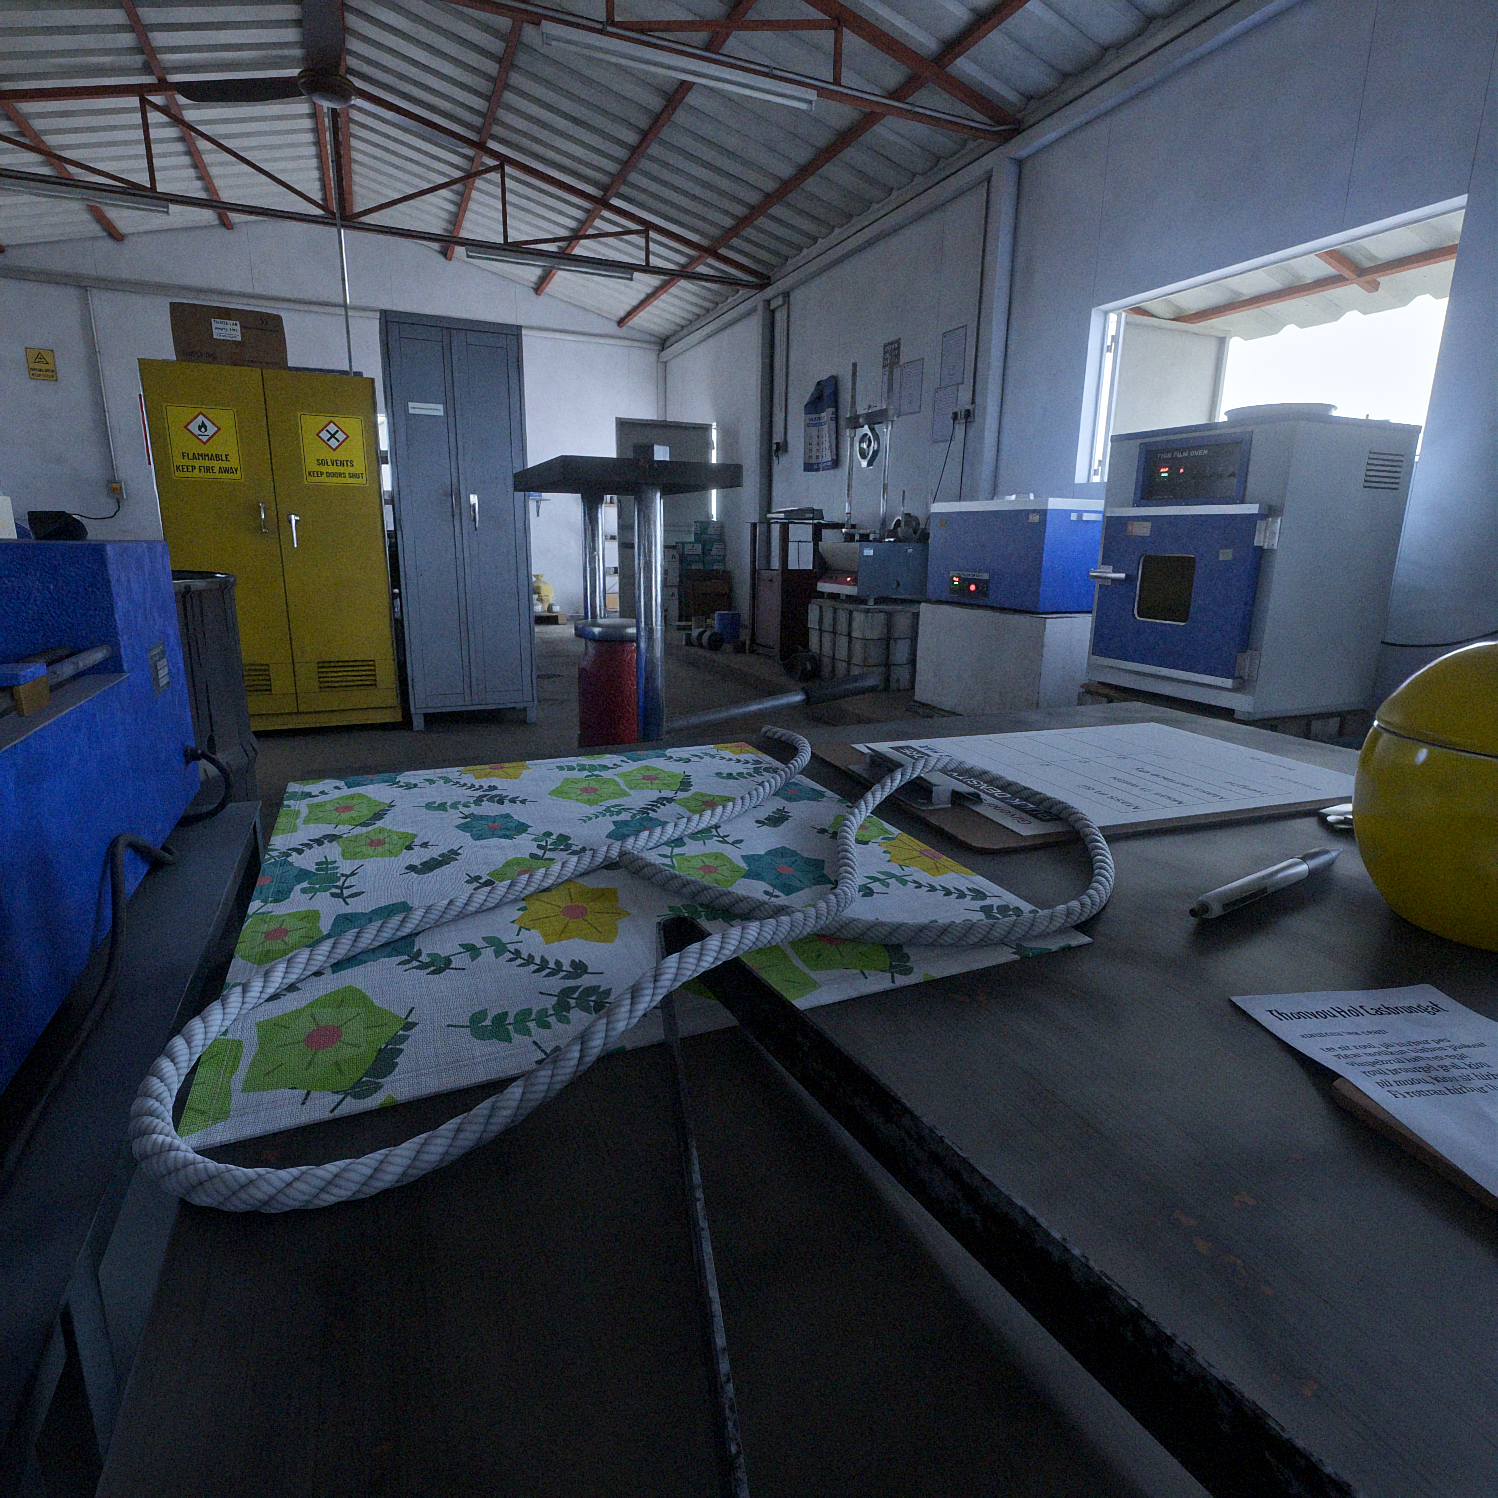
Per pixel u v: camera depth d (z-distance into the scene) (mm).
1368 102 2866
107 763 753
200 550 3619
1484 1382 163
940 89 4326
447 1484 143
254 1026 270
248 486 3640
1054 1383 161
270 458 3651
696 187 5901
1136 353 4143
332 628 3889
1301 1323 175
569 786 533
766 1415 155
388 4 4733
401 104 5758
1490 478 2636
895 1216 201
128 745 818
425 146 6281
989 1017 285
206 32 4879
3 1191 458
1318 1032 278
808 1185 210
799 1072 246
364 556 3879
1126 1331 152
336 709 3969
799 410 6737
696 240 6747
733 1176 212
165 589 1015
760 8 4041
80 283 7361
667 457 791
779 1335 170
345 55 5307
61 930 620
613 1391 158
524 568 4172
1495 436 2616
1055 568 3531
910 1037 273
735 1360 165
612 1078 250
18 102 4974
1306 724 2782
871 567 4829
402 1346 166
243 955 315
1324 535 2608
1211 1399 138
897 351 5454
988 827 465
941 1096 244
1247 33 3225
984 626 3796
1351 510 2634
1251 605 2604
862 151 5006
